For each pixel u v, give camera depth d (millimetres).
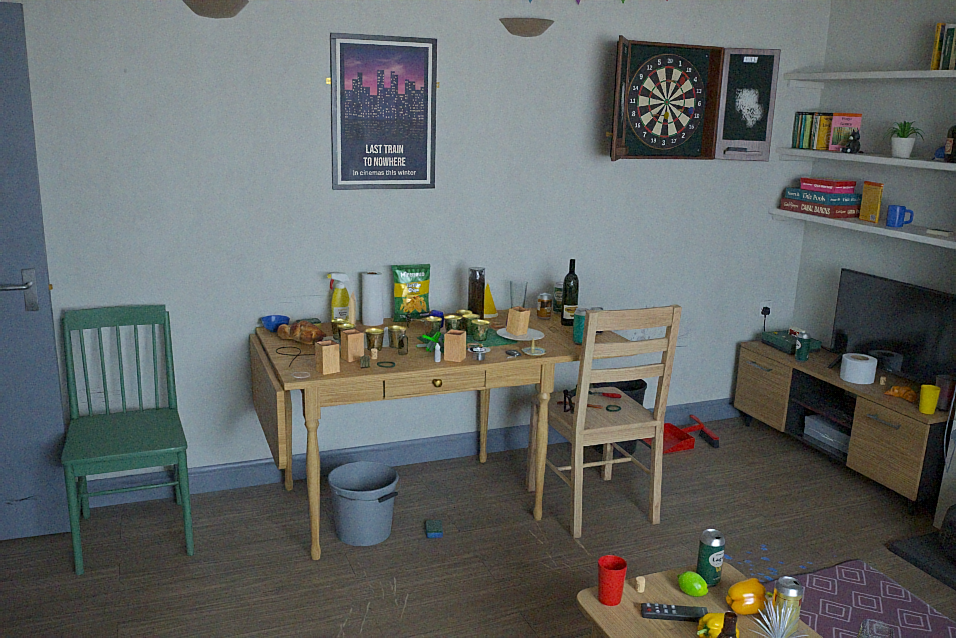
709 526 3413
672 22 3894
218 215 3327
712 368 4518
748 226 4370
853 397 4278
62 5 2933
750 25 4064
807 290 4532
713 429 4465
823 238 4395
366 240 3590
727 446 4241
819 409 3980
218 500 3510
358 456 3816
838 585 2985
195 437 3517
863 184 4118
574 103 3805
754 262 4446
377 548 3173
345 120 3414
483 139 3679
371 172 3511
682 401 4495
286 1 3221
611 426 3263
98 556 3045
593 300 4113
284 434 2844
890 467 3553
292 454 3706
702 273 4330
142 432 3062
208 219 3316
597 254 4055
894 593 2934
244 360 3516
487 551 3176
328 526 3326
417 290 3606
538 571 3048
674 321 3184
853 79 3880
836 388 4252
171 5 3069
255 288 3458
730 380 4591
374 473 3355
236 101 3244
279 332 3292
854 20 4087
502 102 3670
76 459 2816
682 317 4352
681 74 3924
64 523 3177
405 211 3625
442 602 2839
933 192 3745
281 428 2834
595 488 3732
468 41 3541
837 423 4033
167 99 3146
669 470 3939
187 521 3035
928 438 3385
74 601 2764
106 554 3060
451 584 2948
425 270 3617
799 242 4534
